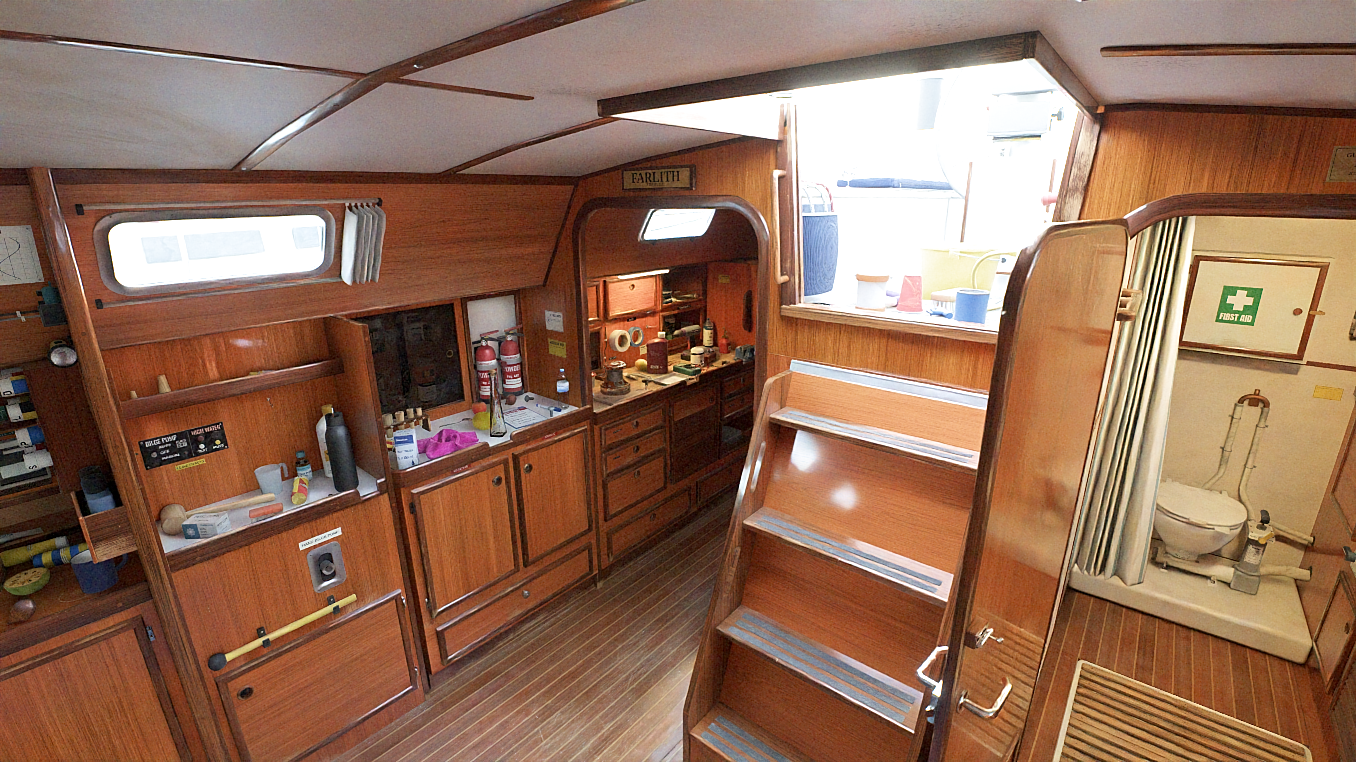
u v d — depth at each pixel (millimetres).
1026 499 978
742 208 1798
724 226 3255
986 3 576
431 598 2061
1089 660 2281
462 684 2215
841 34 692
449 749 1943
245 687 1636
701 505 3297
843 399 1662
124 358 1570
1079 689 2146
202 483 1763
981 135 2995
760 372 1891
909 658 1470
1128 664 2253
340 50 728
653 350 3151
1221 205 1096
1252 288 2345
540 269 2457
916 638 1466
